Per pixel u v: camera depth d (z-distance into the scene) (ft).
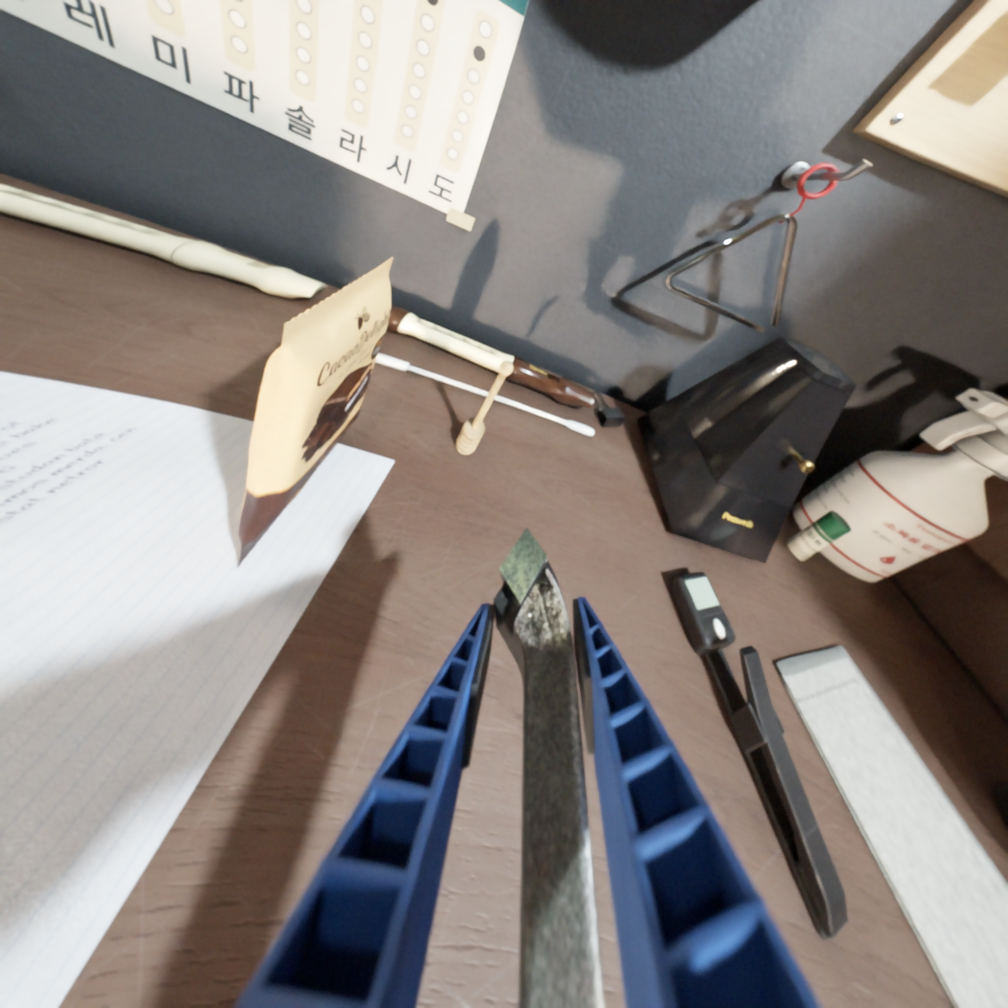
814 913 0.653
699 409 1.129
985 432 1.096
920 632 1.207
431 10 0.945
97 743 0.505
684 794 0.220
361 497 0.762
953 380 1.342
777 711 0.823
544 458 1.036
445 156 1.103
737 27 0.923
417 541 0.740
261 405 0.499
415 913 0.193
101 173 1.222
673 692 0.750
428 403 1.022
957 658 1.220
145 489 0.672
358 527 0.721
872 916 0.696
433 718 0.272
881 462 1.173
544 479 0.978
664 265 1.223
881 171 1.052
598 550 0.888
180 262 1.070
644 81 0.982
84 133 1.172
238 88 1.070
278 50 1.018
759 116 1.004
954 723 1.027
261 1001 0.166
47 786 0.485
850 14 0.907
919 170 1.047
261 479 0.558
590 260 1.235
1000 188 1.018
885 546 1.168
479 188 1.147
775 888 0.654
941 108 0.939
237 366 0.901
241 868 0.482
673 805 0.224
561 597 0.356
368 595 0.655
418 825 0.210
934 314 1.236
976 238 1.122
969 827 0.869
